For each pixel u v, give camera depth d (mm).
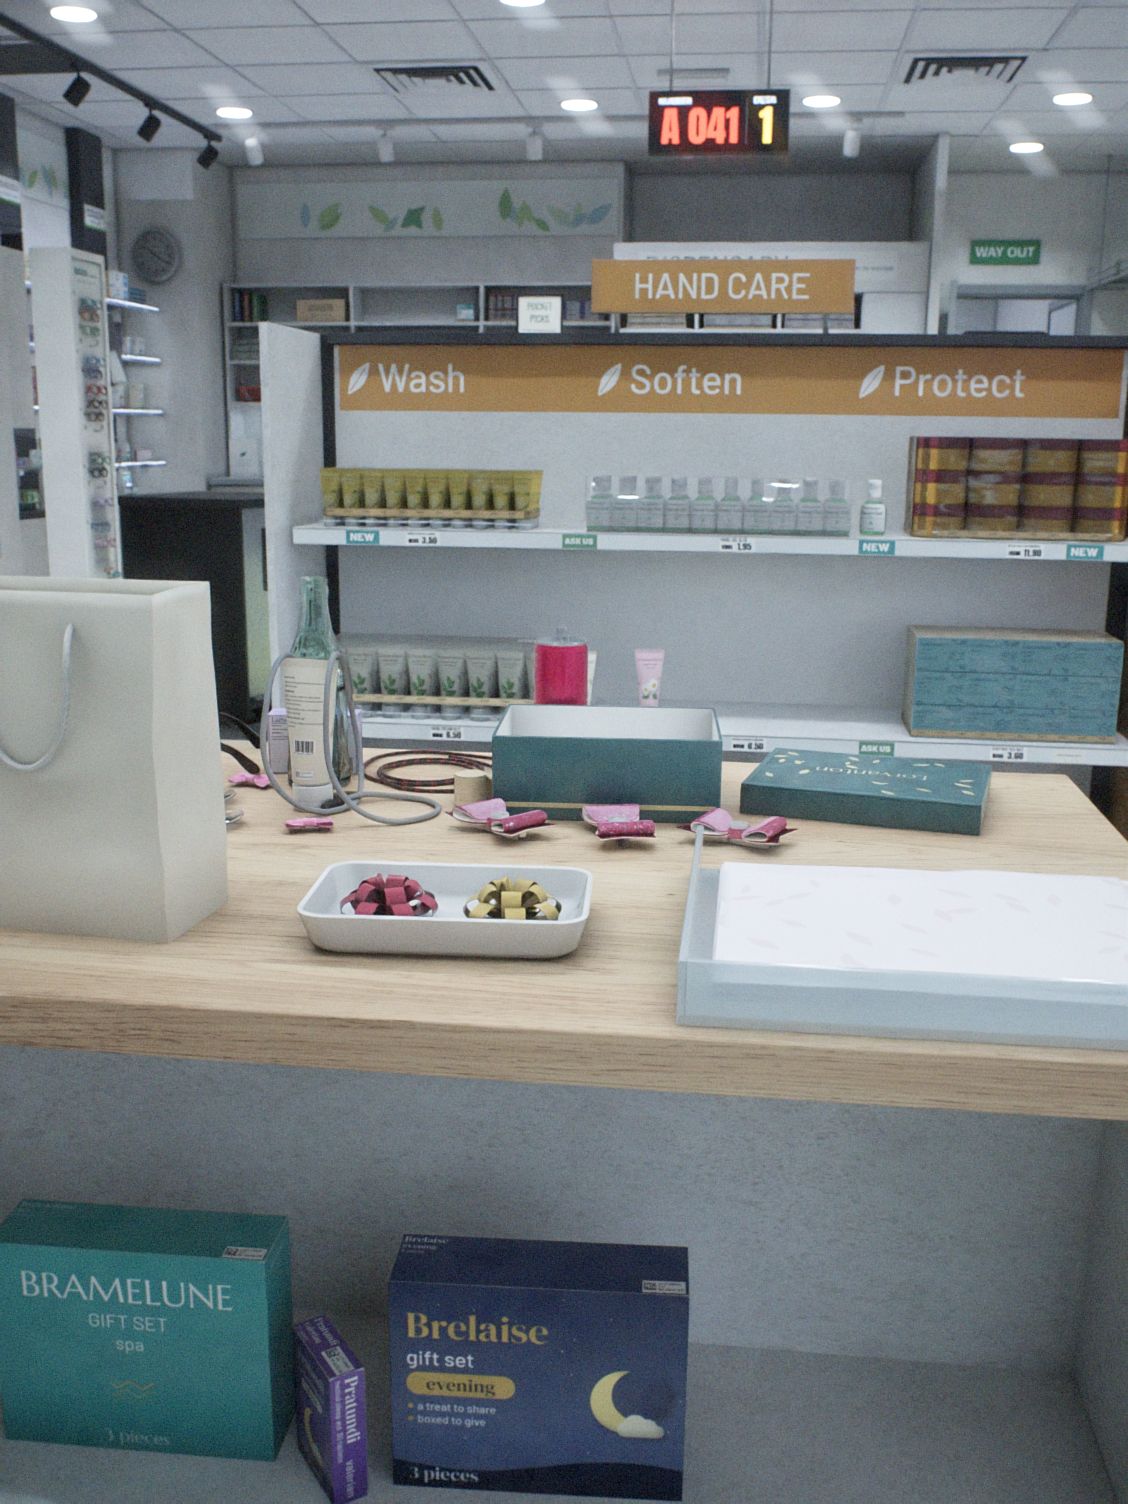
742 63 6482
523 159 8839
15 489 5242
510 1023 813
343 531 2559
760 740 2517
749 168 9052
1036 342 2578
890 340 2610
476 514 2553
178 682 934
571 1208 1167
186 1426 1035
